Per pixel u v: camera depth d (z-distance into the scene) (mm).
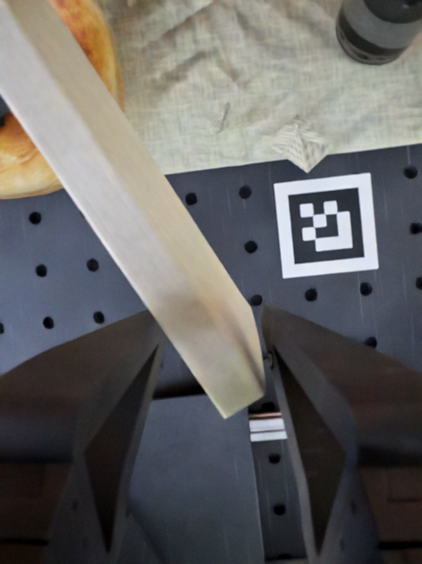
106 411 85
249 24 385
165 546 389
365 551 65
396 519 62
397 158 385
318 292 395
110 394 86
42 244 407
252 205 394
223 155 392
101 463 102
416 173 387
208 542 387
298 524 408
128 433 107
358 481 69
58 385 77
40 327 412
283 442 405
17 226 408
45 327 413
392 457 69
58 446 69
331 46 382
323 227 392
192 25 388
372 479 68
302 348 99
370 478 68
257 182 393
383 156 385
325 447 105
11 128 359
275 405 403
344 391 76
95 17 358
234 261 398
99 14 359
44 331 412
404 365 87
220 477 383
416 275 390
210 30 387
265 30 384
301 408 113
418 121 381
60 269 408
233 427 380
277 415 395
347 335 396
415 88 380
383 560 58
